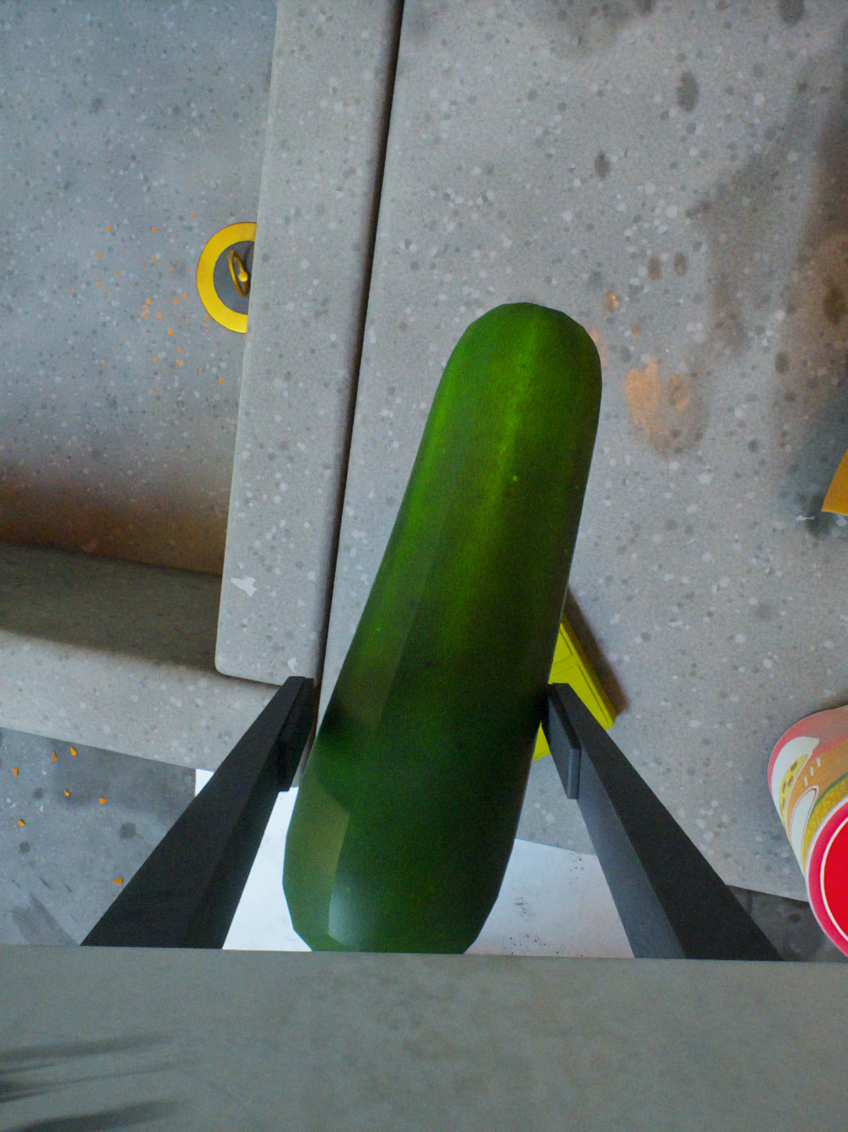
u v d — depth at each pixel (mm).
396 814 138
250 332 397
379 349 386
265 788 125
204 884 91
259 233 389
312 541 406
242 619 419
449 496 163
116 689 438
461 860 139
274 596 414
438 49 362
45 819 1405
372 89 369
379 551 401
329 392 394
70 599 531
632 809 112
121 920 84
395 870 135
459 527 160
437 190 371
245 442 405
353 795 141
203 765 437
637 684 389
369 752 144
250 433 404
